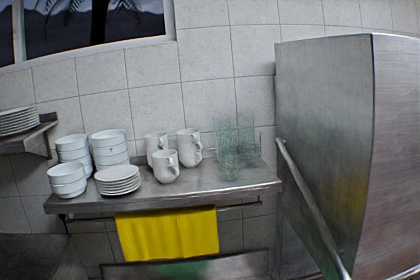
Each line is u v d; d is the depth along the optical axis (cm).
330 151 68.7
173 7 109.9
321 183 75.5
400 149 50.7
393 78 46.7
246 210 127.9
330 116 66.7
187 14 105.1
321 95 70.1
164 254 98.2
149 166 115.3
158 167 94.9
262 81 113.9
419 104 48.6
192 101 113.9
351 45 52.1
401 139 50.1
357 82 52.6
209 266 131.2
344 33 110.9
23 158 113.8
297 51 80.9
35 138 103.3
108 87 109.8
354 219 58.1
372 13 109.0
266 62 112.1
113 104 111.6
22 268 86.5
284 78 95.6
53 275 86.5
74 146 98.9
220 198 90.3
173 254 97.9
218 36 108.2
